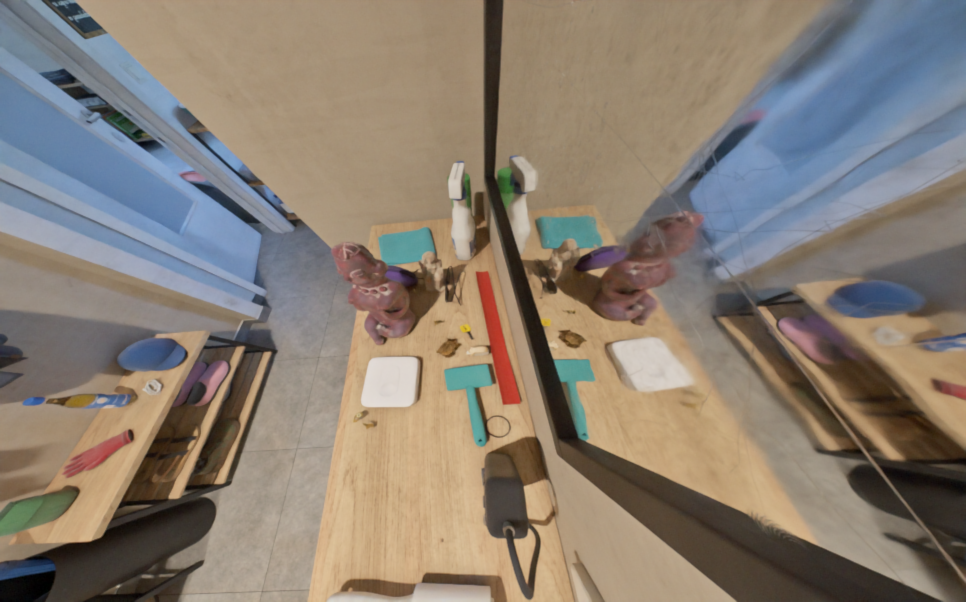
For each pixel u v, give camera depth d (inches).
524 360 17.39
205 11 14.25
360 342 21.87
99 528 29.39
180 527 37.89
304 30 15.22
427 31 15.59
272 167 23.70
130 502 37.66
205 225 64.19
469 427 17.42
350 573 13.80
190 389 45.99
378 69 17.22
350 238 34.59
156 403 37.17
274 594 36.89
